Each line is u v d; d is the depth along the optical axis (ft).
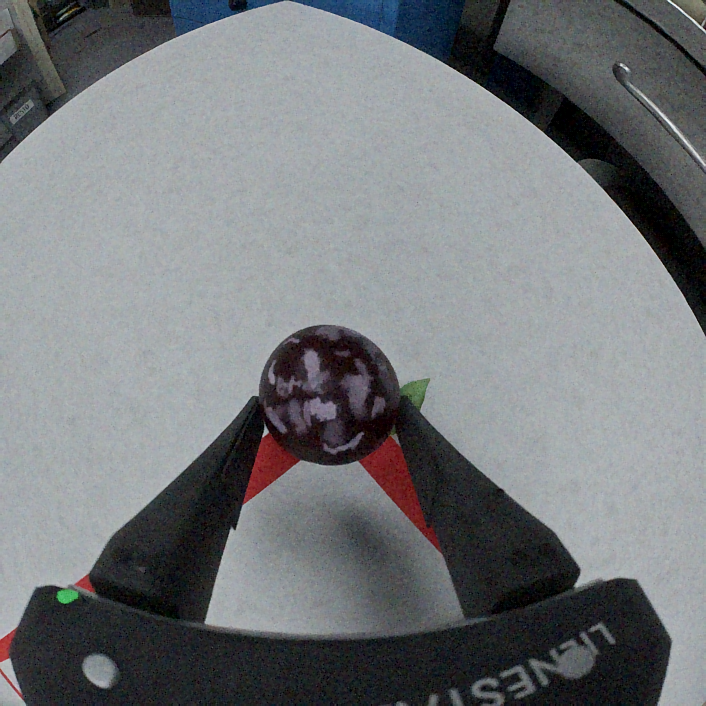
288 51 0.763
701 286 2.144
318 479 0.479
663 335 0.586
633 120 0.624
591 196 0.672
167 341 0.517
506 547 0.178
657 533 0.466
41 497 0.422
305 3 1.030
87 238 0.561
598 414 0.528
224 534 0.253
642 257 0.639
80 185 0.600
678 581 0.427
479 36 0.802
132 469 0.460
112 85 0.730
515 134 0.705
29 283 0.528
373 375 0.363
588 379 0.544
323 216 0.591
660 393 0.548
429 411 0.514
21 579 0.356
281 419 0.360
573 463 0.503
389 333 0.541
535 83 1.958
